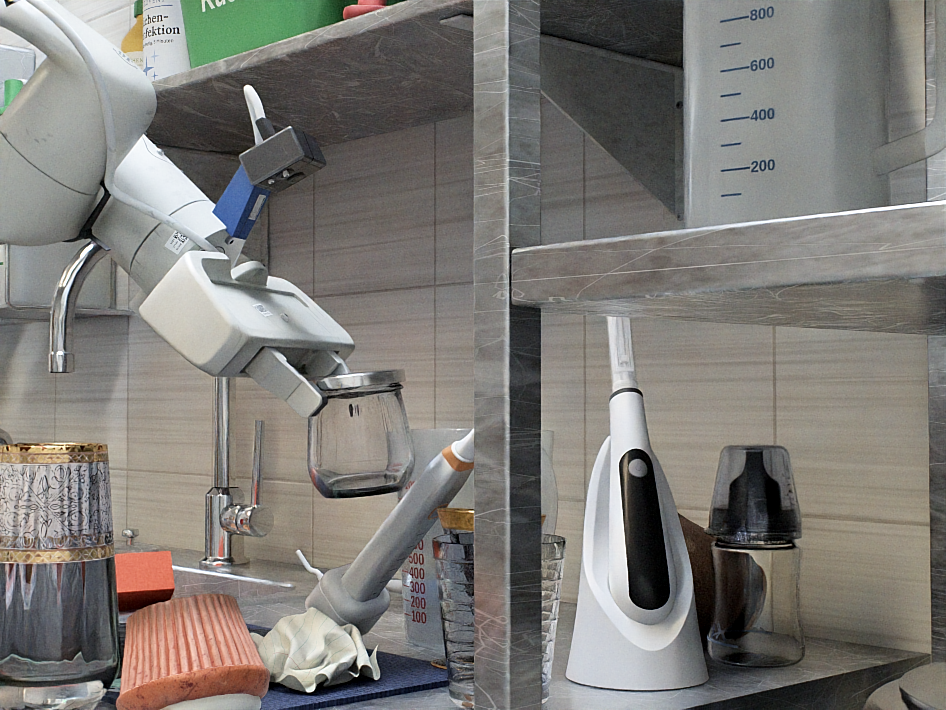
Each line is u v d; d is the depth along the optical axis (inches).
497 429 27.19
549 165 51.26
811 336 43.03
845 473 42.07
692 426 46.26
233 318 34.10
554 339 50.89
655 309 27.99
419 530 38.51
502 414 27.10
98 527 32.06
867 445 41.56
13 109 35.31
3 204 35.27
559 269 26.14
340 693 33.72
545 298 26.39
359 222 59.26
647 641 35.02
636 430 36.84
